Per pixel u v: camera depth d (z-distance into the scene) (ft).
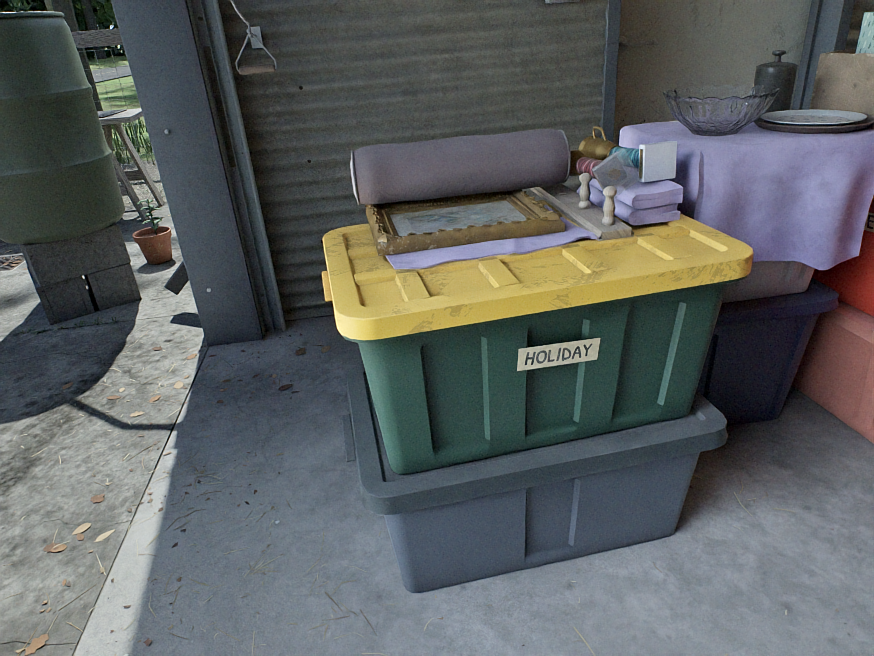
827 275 5.703
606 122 8.025
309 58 7.288
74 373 7.746
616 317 3.593
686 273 3.437
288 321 8.682
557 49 7.580
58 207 8.503
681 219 4.179
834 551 4.446
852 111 5.130
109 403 7.030
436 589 4.400
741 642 3.871
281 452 5.973
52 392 7.353
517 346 3.533
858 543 4.495
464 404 3.720
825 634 3.878
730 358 5.350
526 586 4.367
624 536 4.532
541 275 3.549
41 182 8.286
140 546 4.987
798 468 5.249
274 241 8.202
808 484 5.070
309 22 7.086
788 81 5.152
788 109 5.286
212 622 4.287
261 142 7.619
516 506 4.095
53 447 6.326
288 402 6.774
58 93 8.132
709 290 3.651
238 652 4.063
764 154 4.353
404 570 4.237
